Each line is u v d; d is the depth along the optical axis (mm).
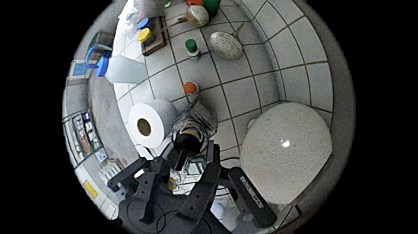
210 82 243
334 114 54
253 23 190
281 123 86
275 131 87
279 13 75
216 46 175
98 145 1128
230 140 281
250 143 115
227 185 61
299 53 106
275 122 94
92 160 725
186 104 255
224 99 253
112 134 1217
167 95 249
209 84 244
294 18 51
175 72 235
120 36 177
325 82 65
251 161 100
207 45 219
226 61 230
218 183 65
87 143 682
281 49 157
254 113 263
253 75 238
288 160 59
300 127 65
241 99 254
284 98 230
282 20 86
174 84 243
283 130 79
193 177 319
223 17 192
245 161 113
